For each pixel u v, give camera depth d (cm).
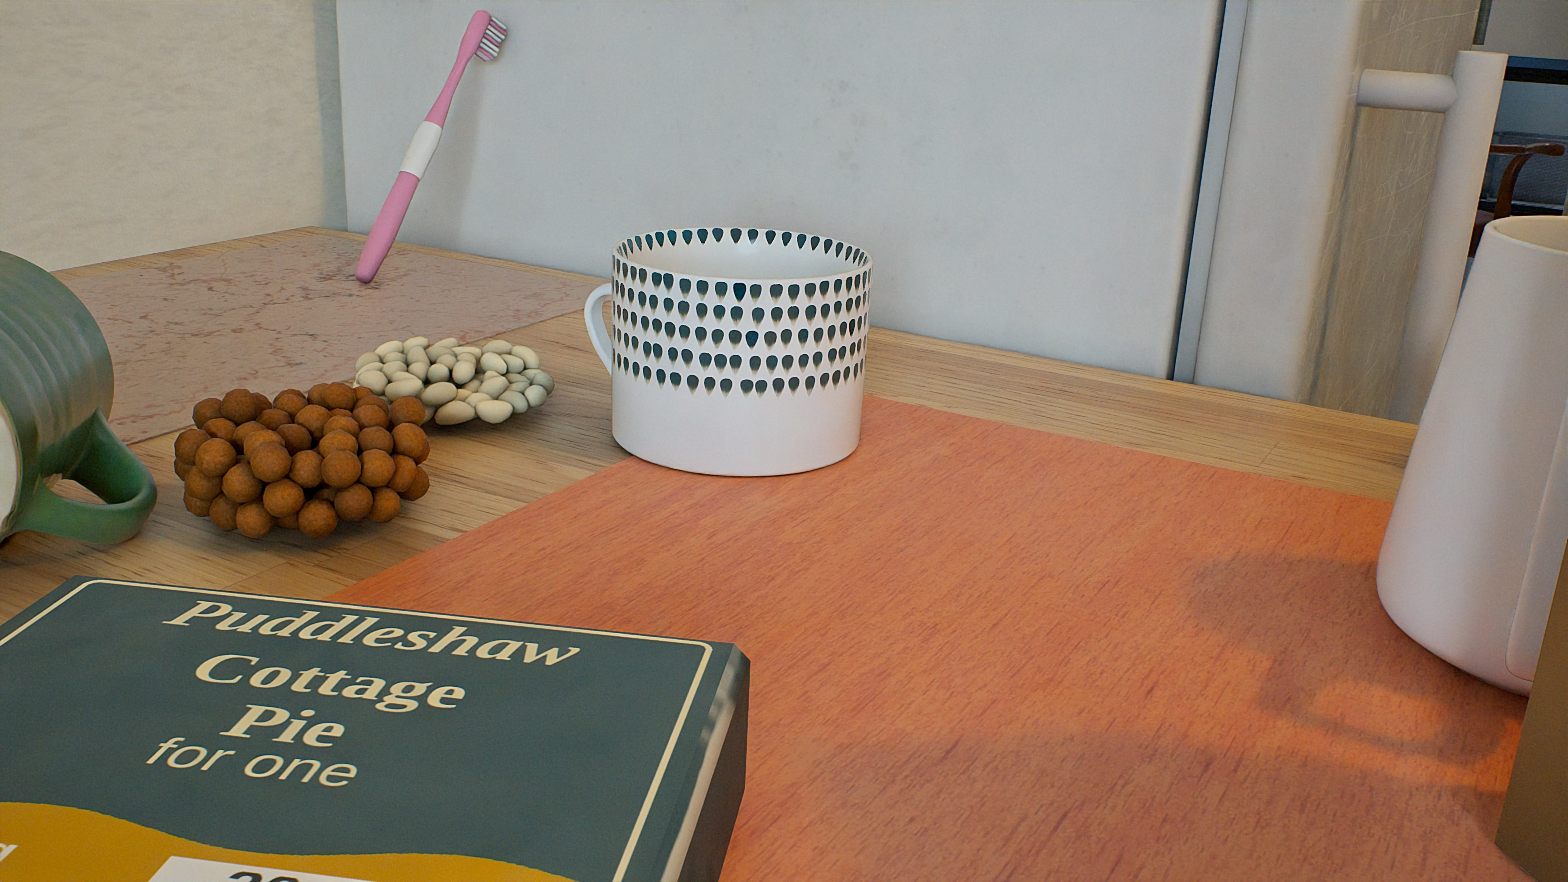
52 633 32.1
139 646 31.7
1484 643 40.5
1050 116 73.2
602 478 55.0
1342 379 85.7
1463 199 67.9
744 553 48.8
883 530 51.3
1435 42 92.6
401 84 94.1
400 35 93.1
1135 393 69.5
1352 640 44.5
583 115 87.6
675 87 83.8
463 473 55.0
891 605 45.4
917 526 51.8
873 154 78.6
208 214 92.6
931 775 36.1
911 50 76.0
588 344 73.4
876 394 67.4
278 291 80.7
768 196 82.6
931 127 76.5
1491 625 40.2
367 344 71.2
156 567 45.8
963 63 74.7
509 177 91.7
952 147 76.2
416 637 32.7
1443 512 41.5
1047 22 72.0
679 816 26.7
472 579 45.8
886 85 77.2
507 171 91.6
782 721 38.3
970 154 75.8
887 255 79.8
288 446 48.1
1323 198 68.1
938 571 48.1
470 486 53.7
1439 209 68.5
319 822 25.8
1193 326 73.5
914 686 40.4
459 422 58.5
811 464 56.4
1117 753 37.5
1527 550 39.3
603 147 87.4
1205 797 35.7
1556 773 31.9
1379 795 36.1
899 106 77.1
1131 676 41.6
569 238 90.5
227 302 77.8
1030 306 76.4
